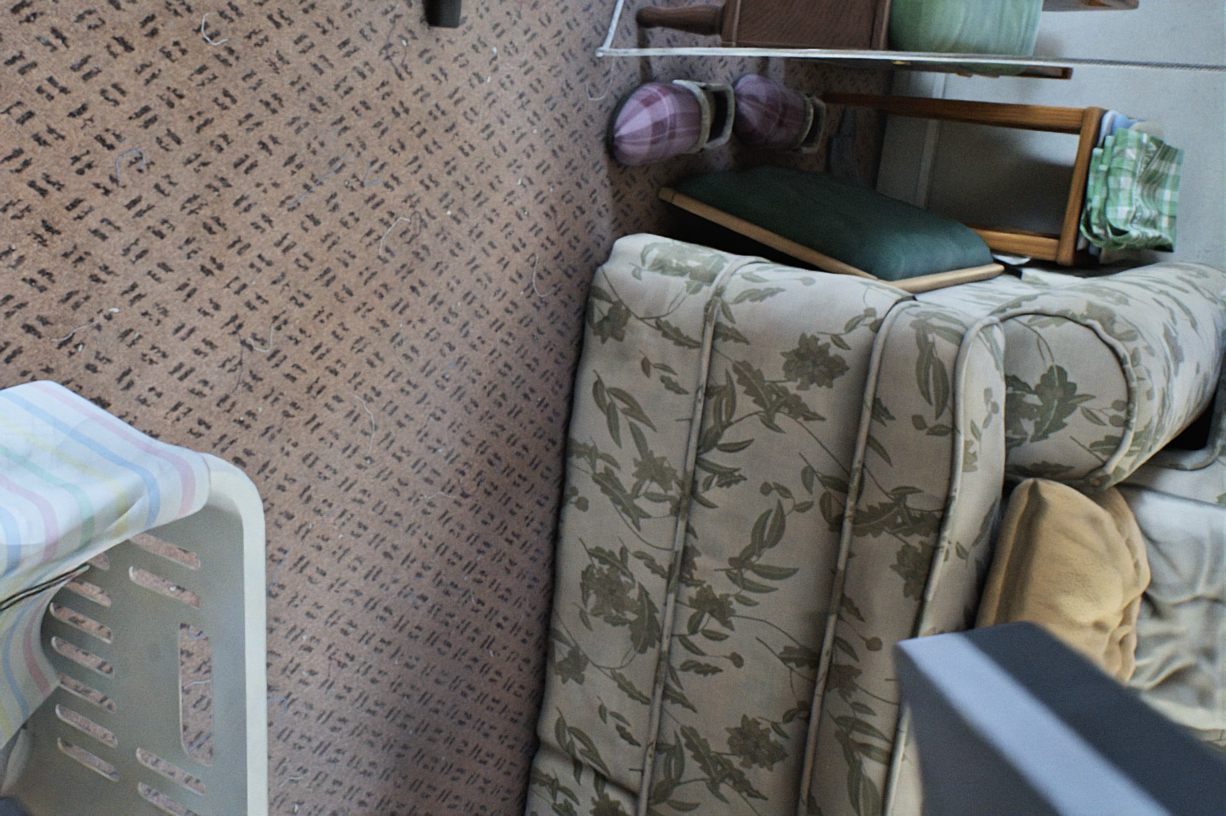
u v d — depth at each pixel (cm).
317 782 129.8
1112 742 5.1
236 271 109.0
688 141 152.1
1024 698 5.6
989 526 123.1
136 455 76.5
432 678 142.0
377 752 136.7
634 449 146.3
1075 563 118.5
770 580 135.3
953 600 123.0
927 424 120.8
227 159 106.0
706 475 140.4
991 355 122.6
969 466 119.8
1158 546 137.5
